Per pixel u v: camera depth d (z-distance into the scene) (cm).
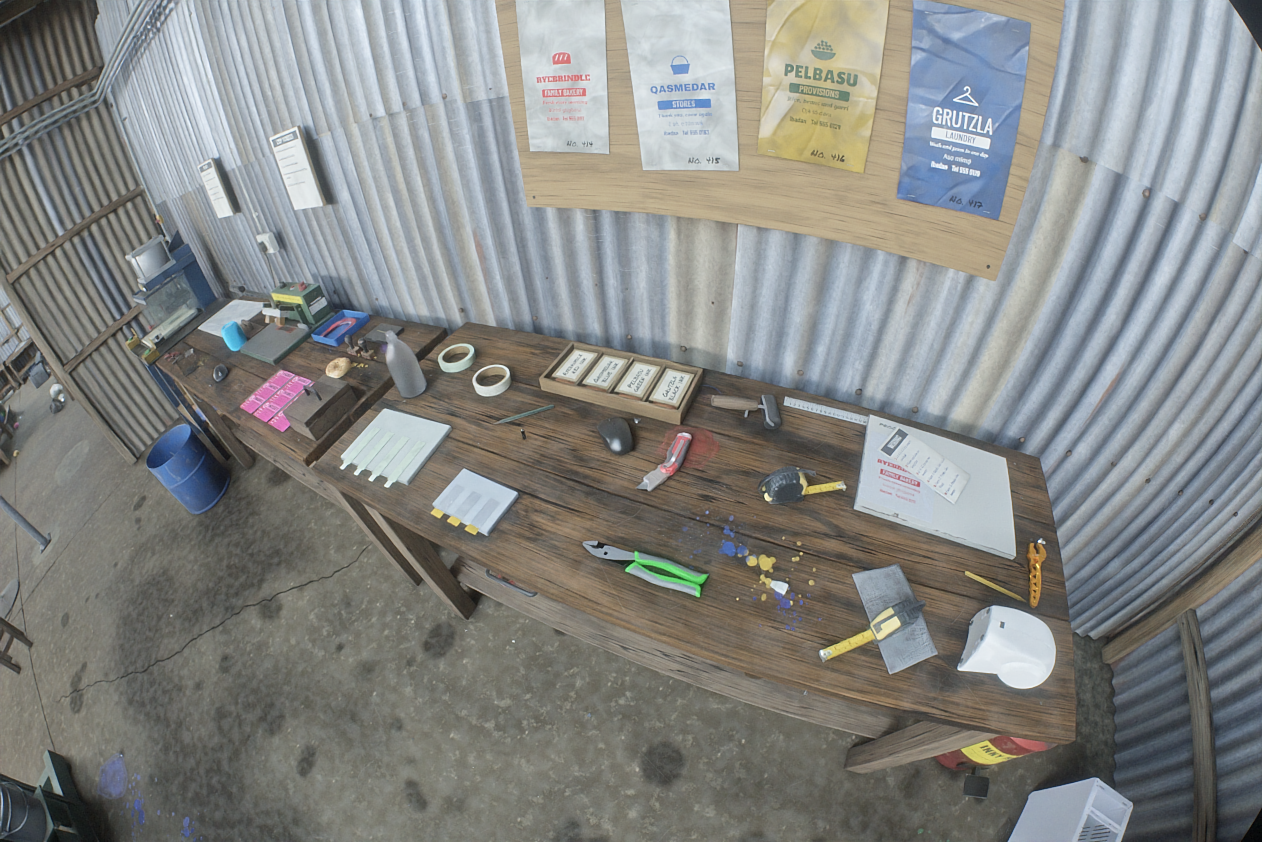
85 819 65.8
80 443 258.1
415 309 152.7
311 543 178.9
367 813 101.9
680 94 67.5
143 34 98.5
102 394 199.9
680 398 96.4
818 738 113.9
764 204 76.0
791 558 70.4
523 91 77.6
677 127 72.1
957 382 86.4
